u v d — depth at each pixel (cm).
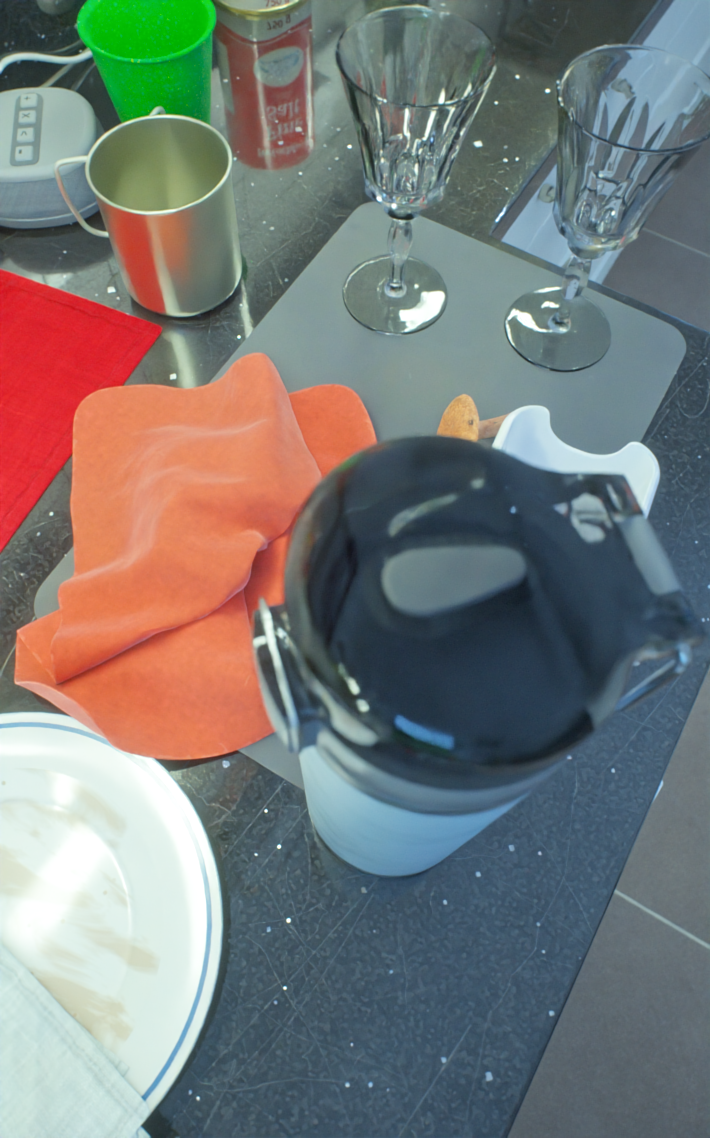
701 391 50.3
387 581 15.7
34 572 44.2
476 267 54.1
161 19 52.3
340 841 30.8
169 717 40.2
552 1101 110.6
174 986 34.4
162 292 49.3
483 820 21.4
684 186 190.0
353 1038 34.8
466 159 59.1
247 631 41.4
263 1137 33.2
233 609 41.8
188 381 49.9
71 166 52.2
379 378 49.9
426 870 37.9
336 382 49.7
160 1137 33.1
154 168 50.0
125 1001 34.5
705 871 123.9
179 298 49.8
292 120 60.7
